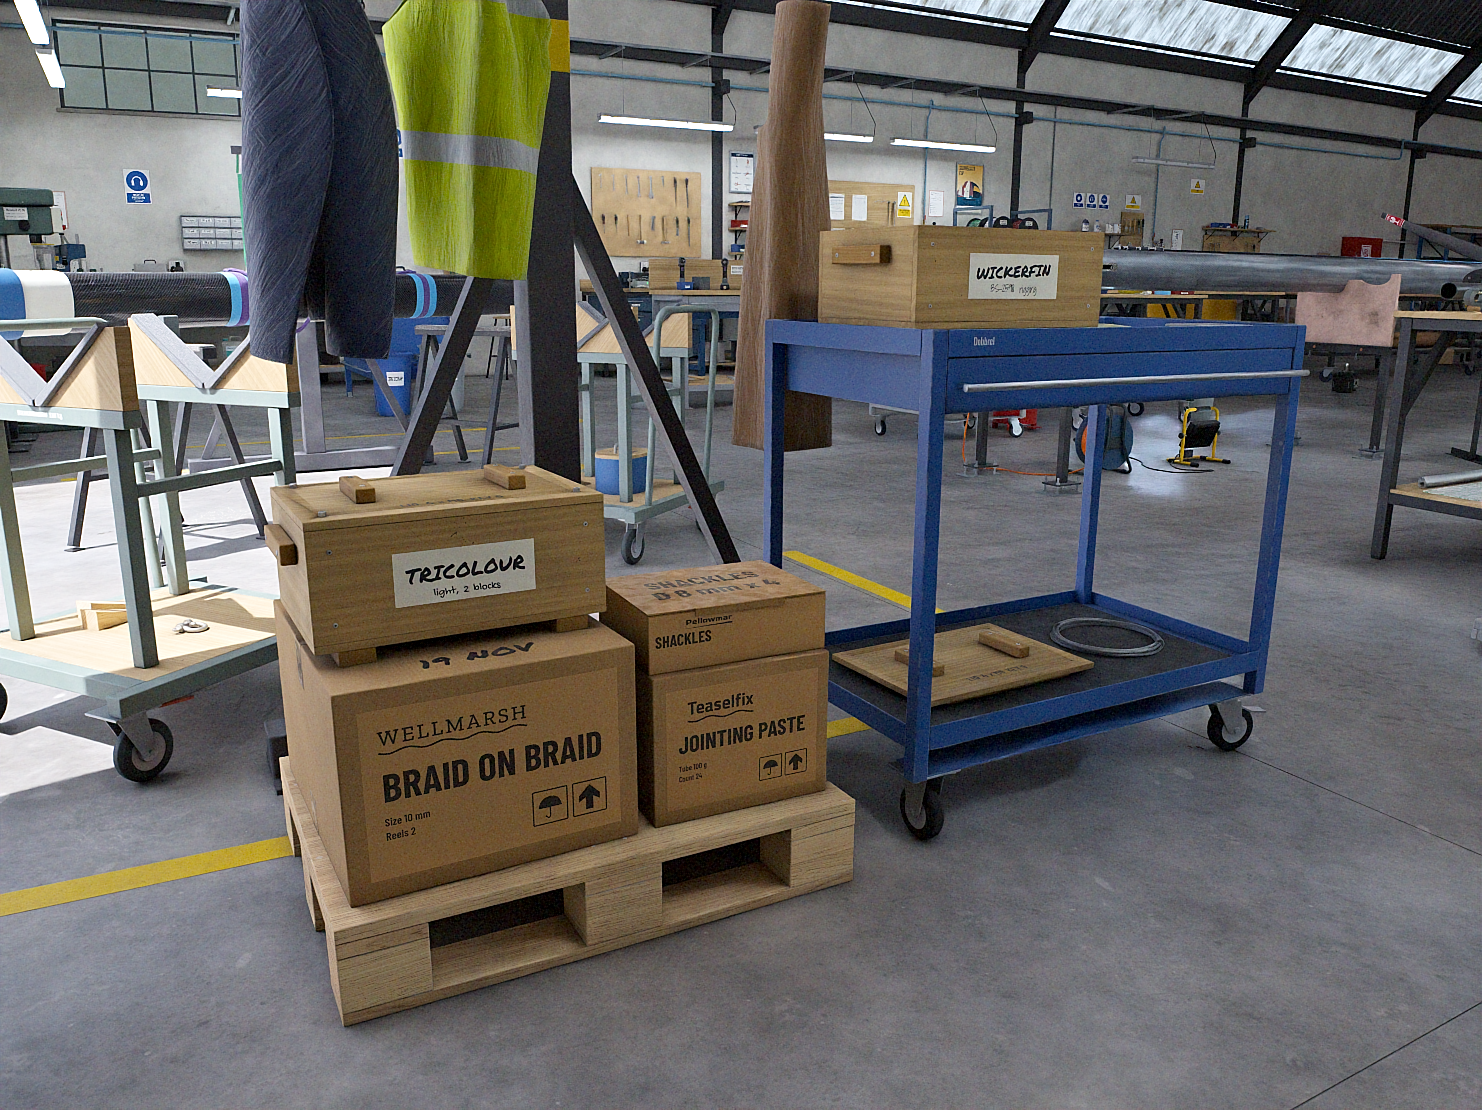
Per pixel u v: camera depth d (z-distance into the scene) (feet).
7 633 7.826
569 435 7.409
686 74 39.242
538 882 4.988
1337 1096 4.279
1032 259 6.263
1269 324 7.062
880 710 6.259
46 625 8.018
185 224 32.767
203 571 12.124
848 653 7.259
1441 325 11.938
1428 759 7.392
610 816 5.307
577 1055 4.531
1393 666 9.231
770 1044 4.606
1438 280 22.070
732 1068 4.461
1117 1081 4.381
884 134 43.624
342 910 4.723
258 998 4.865
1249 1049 4.559
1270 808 6.703
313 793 5.347
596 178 38.431
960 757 6.364
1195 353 6.415
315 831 5.408
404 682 4.662
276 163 5.766
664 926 5.372
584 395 14.107
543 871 5.060
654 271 28.729
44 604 10.837
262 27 5.651
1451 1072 4.399
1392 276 19.895
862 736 7.786
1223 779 7.105
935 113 44.550
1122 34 48.033
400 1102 4.251
